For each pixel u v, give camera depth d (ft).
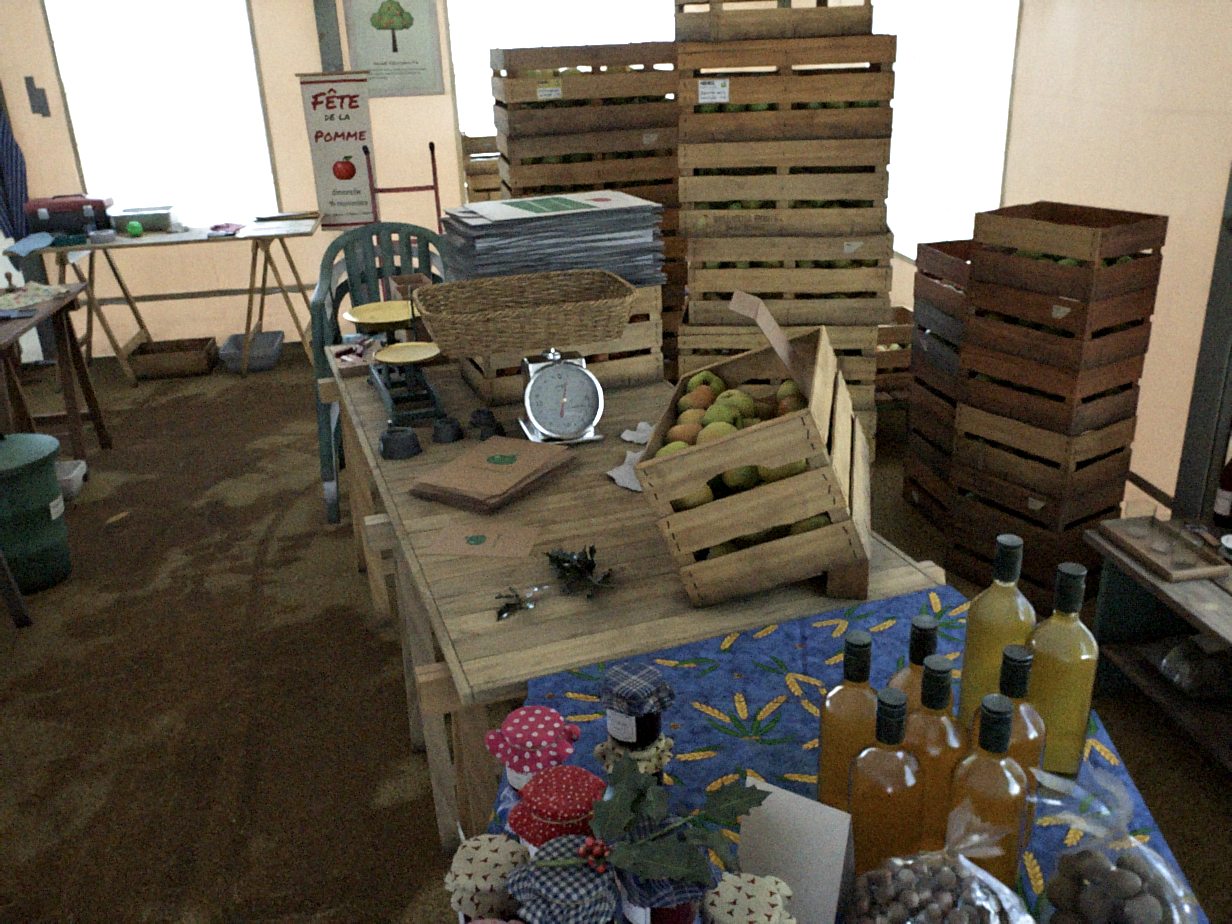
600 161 11.850
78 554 12.617
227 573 12.015
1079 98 11.213
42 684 10.062
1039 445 10.040
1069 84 11.368
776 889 3.285
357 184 19.941
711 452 5.561
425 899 7.373
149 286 20.341
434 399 9.021
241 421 16.804
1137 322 9.956
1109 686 9.163
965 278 11.007
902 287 16.126
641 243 9.245
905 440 14.941
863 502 6.067
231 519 13.370
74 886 7.619
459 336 7.724
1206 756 8.442
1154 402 10.421
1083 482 10.030
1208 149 9.348
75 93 18.950
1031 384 9.976
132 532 13.129
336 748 8.979
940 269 11.517
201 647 10.565
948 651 5.429
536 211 9.027
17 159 18.740
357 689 9.778
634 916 3.042
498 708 9.417
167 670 10.201
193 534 13.005
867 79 9.753
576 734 4.066
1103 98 10.801
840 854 3.544
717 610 5.915
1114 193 10.770
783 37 9.923
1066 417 9.739
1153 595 8.876
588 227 8.996
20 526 11.397
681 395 6.955
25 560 11.550
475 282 8.682
